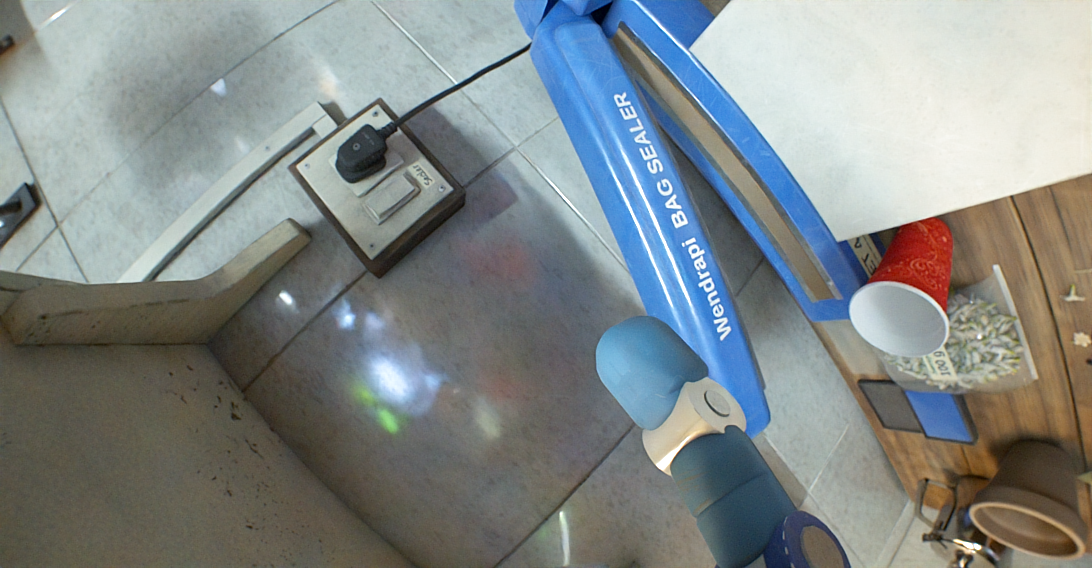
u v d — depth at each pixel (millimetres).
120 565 97
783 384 451
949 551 332
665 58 281
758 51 218
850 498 470
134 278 263
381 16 374
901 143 184
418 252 357
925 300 252
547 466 363
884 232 299
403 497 324
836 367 484
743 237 460
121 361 175
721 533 55
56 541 80
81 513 96
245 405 283
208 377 259
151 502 133
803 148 245
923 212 198
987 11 105
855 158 217
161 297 200
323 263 332
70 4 261
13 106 235
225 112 316
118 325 170
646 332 82
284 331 315
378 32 371
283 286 319
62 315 126
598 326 394
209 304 252
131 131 283
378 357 335
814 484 452
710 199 453
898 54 152
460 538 332
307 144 338
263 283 308
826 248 289
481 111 393
